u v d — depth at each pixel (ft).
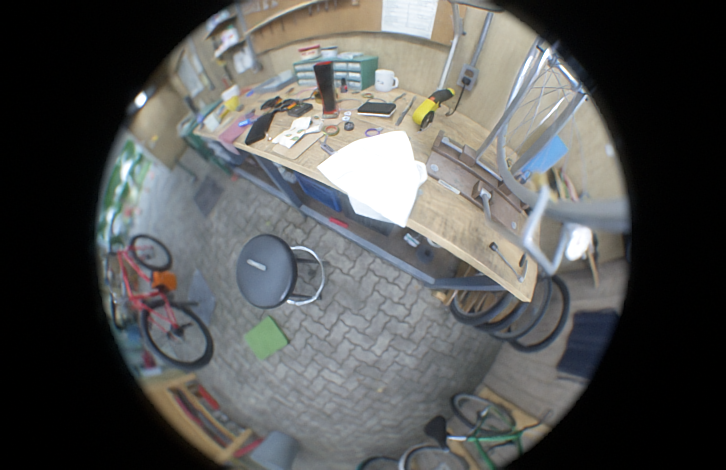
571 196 0.651
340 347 3.340
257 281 1.822
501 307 1.662
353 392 2.931
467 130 1.413
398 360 3.225
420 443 1.924
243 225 4.200
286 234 4.121
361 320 3.544
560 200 0.228
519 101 0.346
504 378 2.017
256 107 1.651
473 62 0.665
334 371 3.130
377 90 1.625
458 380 2.896
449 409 2.505
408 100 1.548
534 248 0.307
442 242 1.077
